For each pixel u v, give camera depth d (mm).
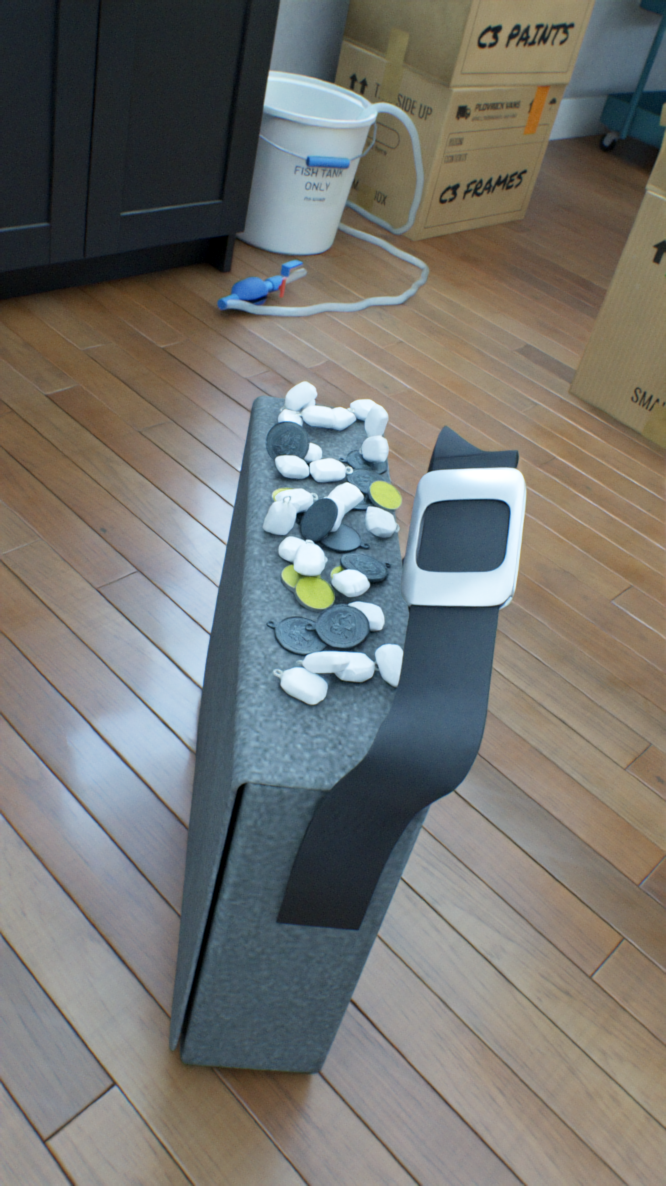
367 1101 730
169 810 891
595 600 1264
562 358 1817
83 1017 735
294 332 1678
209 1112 702
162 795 901
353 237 2074
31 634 1022
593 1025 813
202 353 1556
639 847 967
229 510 1254
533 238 2302
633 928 893
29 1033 719
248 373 1537
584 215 2520
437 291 1943
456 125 2017
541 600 1241
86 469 1260
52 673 987
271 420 806
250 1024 670
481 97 2025
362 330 1737
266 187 1843
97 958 772
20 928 778
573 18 2092
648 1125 759
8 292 1557
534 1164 720
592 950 868
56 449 1280
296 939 611
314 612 635
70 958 768
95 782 898
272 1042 685
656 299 1554
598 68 3050
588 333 1934
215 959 622
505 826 954
